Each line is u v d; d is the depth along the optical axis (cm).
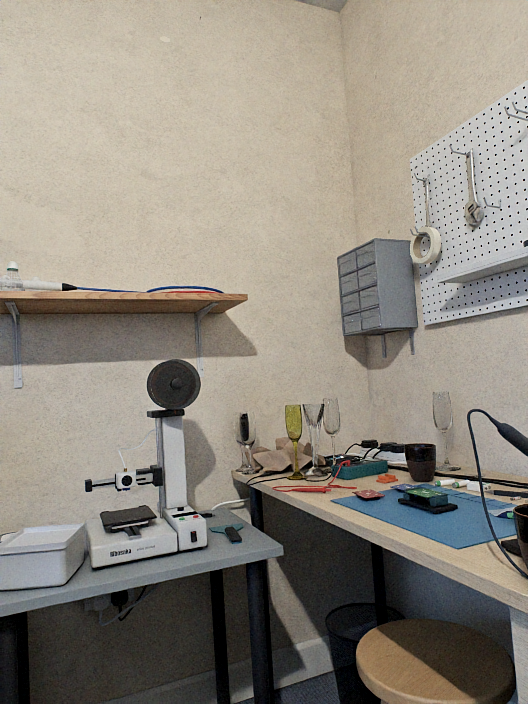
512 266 125.0
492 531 71.7
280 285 183.1
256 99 185.8
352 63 196.8
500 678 94.7
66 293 129.4
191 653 159.4
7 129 151.2
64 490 148.9
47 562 104.6
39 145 154.4
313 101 195.7
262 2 190.4
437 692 91.7
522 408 130.3
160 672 155.2
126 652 151.8
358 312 174.0
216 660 152.6
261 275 180.4
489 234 135.5
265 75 188.2
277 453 155.8
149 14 172.1
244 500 166.9
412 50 164.5
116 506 154.2
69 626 146.3
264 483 140.3
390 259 164.0
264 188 183.9
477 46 139.7
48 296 127.6
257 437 174.5
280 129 188.7
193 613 160.7
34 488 145.8
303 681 171.2
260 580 123.5
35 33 156.7
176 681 156.1
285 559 174.7
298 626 174.5
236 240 177.7
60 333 152.2
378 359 187.8
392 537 86.5
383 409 186.0
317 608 177.9
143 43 170.4
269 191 184.6
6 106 151.6
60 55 159.2
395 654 105.1
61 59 159.2
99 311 152.4
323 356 187.7
